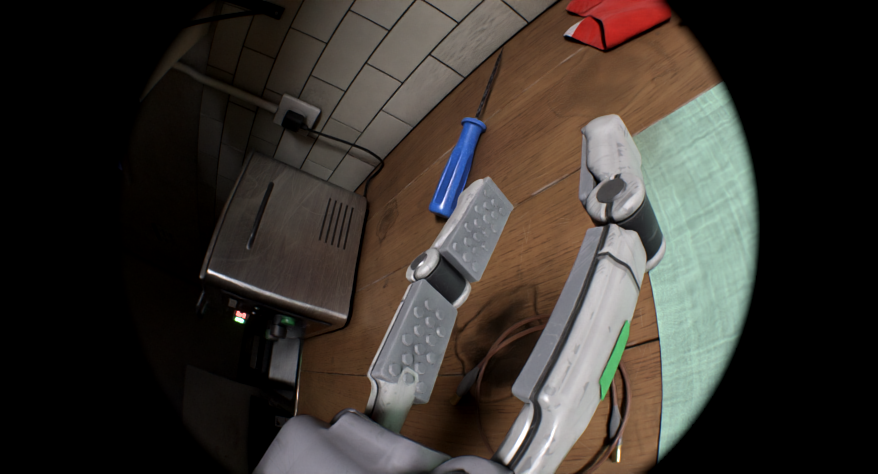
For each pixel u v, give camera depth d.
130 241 1.272
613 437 0.128
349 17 0.381
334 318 0.483
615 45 0.229
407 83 0.497
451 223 0.095
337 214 0.561
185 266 1.486
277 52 0.424
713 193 0.132
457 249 0.088
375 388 0.062
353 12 0.376
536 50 0.347
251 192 0.465
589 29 0.262
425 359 0.070
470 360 0.264
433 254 0.087
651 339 0.146
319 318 0.472
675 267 0.146
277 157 0.663
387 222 0.530
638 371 0.143
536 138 0.298
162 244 1.226
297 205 0.515
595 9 0.254
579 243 0.218
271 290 0.430
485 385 0.239
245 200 0.453
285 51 0.424
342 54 0.442
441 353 0.074
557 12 0.333
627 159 0.055
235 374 1.718
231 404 1.584
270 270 0.442
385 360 0.062
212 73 0.434
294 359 1.194
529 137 0.307
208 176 0.719
